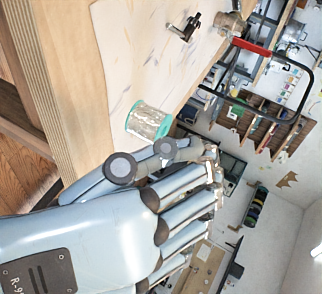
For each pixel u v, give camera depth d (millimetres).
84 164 394
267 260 4451
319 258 3509
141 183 4592
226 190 4719
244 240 4584
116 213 186
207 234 251
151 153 216
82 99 317
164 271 232
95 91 333
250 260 4425
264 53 593
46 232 175
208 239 4531
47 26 225
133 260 195
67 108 300
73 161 366
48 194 1789
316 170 4242
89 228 181
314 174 4314
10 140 1561
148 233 196
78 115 325
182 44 523
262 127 4145
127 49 353
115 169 204
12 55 384
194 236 238
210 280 4182
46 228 176
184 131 5047
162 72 497
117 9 296
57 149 361
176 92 629
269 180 4885
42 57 241
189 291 4074
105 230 183
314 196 4637
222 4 636
